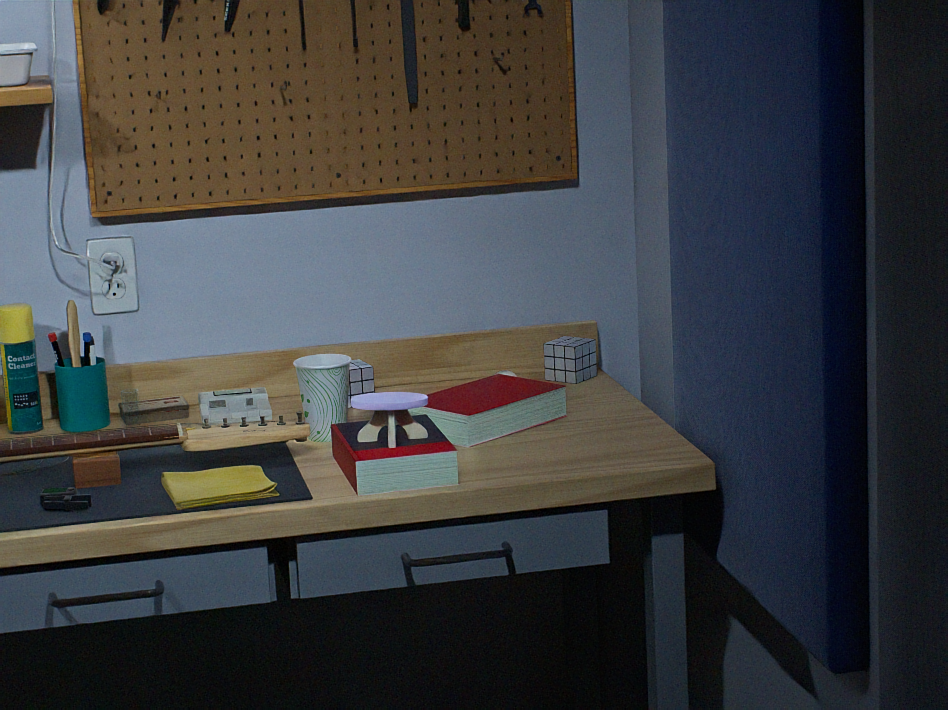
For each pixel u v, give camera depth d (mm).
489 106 3252
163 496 2765
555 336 3337
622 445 2909
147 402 3186
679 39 2867
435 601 3426
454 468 2759
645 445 2903
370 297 3301
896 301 2218
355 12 3159
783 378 2584
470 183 3267
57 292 3202
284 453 2938
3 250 3173
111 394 3213
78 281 3205
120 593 2655
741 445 2768
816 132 2403
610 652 3506
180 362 3225
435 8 3205
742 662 3029
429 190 3256
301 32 3148
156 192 3176
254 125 3185
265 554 2718
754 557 2759
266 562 2721
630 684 3525
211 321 3258
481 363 3322
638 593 3495
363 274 3291
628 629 3504
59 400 3126
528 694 3492
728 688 3106
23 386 3109
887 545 2308
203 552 2701
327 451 2952
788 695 2844
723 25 2681
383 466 2738
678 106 2900
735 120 2669
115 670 3341
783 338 2571
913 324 2180
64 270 3197
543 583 3457
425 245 3302
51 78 3136
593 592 3379
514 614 3458
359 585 2753
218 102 3167
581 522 2797
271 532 2704
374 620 3411
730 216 2724
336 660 3412
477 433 2945
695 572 3216
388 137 3230
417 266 3306
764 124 2566
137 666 3347
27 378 3109
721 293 2790
